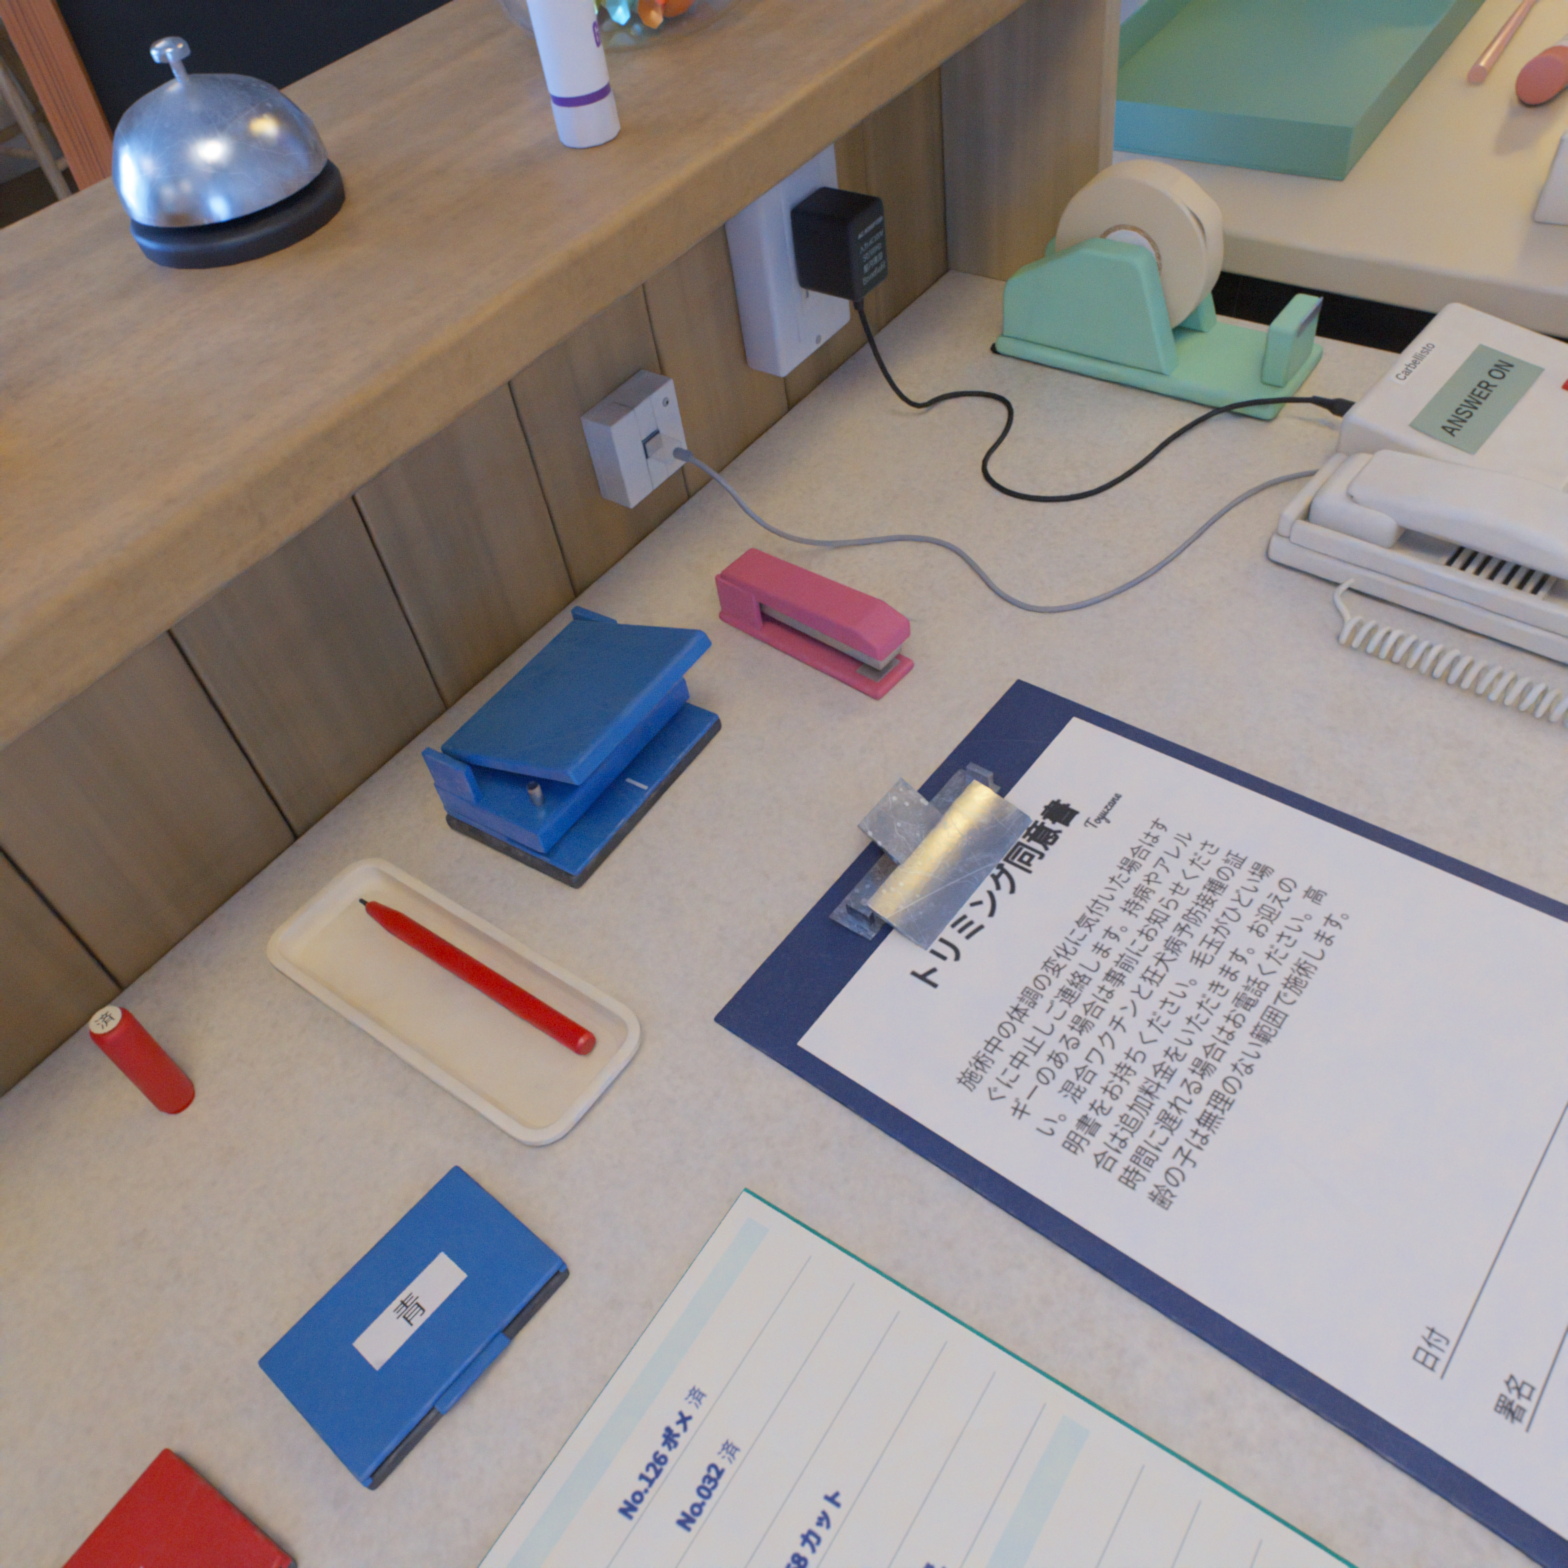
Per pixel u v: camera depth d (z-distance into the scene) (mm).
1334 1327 431
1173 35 1027
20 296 513
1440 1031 494
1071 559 703
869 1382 434
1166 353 773
